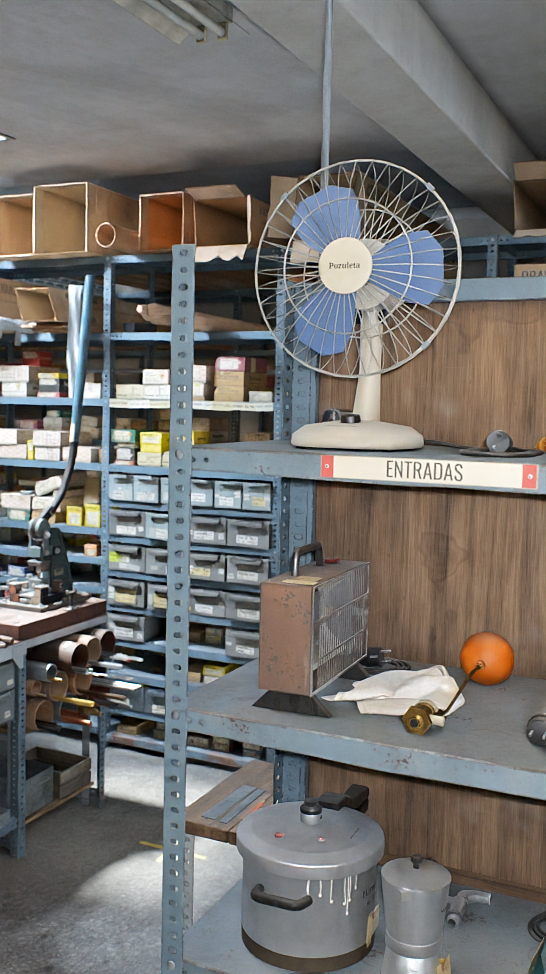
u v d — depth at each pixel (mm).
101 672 4077
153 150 4390
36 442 5011
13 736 3704
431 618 1814
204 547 4630
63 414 6720
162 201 4683
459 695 1521
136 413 6850
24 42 3096
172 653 1485
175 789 1496
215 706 1496
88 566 5346
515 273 3971
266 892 1491
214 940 1568
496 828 1783
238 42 3052
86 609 4051
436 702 1477
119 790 4408
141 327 4768
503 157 3754
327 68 1856
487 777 1289
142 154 4466
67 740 5038
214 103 3680
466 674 1642
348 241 1436
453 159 3564
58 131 4116
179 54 3170
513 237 3793
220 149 4345
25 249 5123
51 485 5011
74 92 3588
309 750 1398
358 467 1337
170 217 4813
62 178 4990
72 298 4638
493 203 4309
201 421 6239
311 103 3652
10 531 5378
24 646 3693
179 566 1471
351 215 1490
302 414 1858
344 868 1461
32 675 3740
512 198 4198
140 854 3791
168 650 1488
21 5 2805
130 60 3237
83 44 3101
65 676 3852
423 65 2775
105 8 2812
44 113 3861
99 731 4230
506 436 1410
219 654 4628
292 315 1848
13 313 5035
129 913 3353
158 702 4780
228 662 4758
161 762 4763
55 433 4959
